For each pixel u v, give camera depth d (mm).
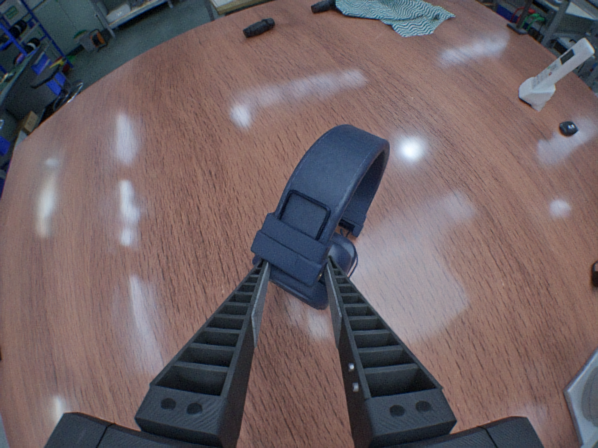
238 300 121
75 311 318
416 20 525
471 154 360
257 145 400
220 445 51
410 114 401
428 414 53
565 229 293
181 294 318
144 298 319
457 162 356
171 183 390
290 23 566
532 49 494
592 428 154
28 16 1888
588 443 154
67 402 257
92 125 498
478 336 260
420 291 292
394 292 295
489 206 324
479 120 387
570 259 274
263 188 368
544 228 299
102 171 426
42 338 301
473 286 285
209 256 335
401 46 489
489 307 271
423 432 51
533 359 233
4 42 1340
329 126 402
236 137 412
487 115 391
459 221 320
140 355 288
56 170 457
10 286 349
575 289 255
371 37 510
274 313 300
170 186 388
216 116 440
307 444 234
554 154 347
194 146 416
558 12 844
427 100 412
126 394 266
